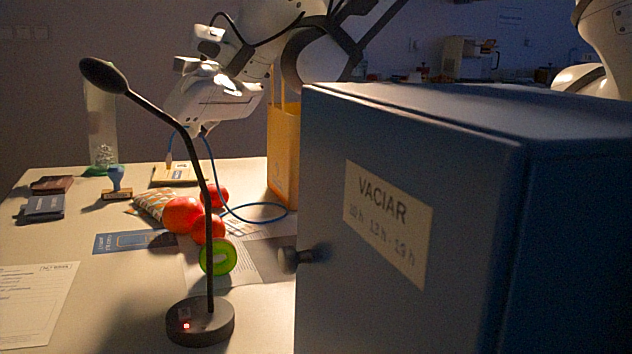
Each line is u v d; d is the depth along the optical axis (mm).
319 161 358
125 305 577
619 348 229
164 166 1153
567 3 2898
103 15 2019
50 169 1145
